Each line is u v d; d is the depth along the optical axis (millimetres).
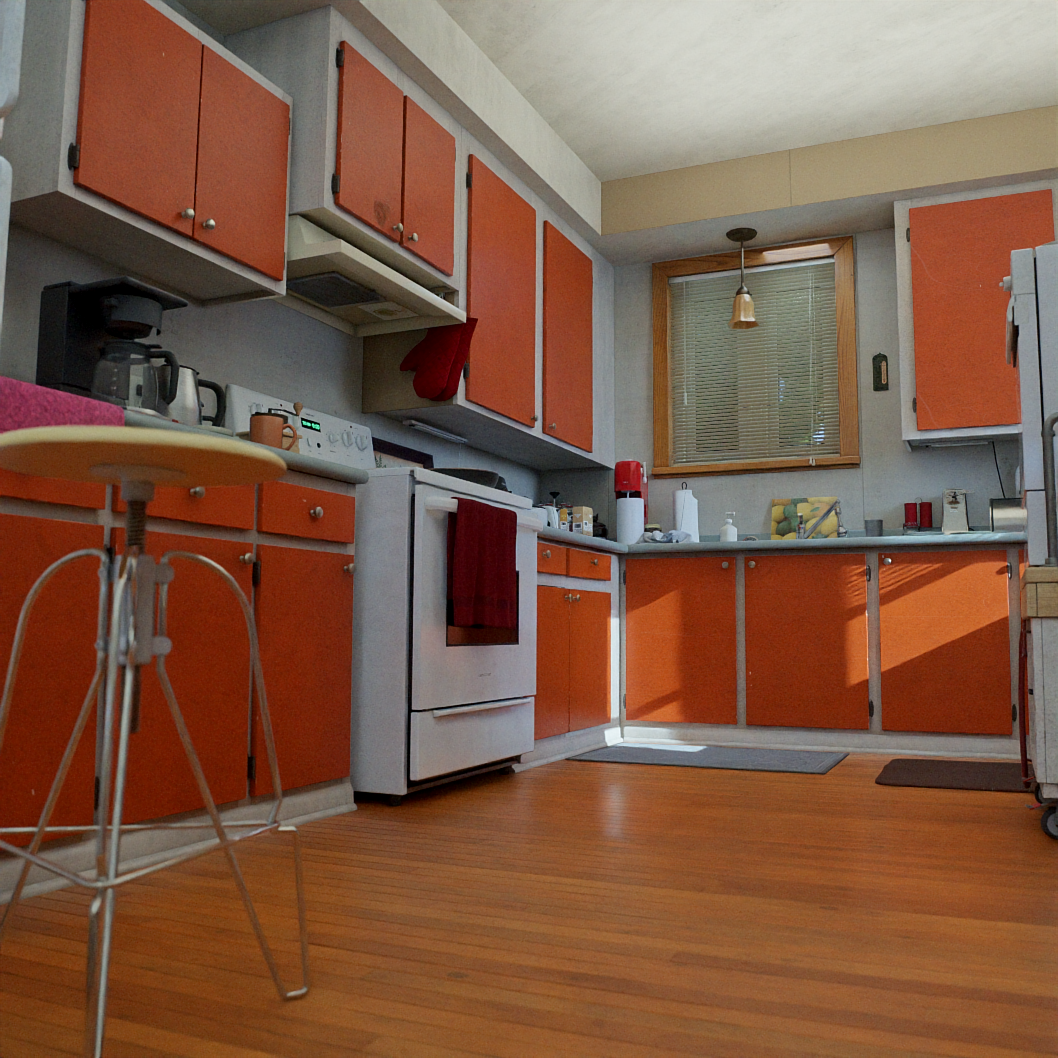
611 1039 1193
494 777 3326
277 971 1297
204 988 1347
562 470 5239
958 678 3900
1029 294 2500
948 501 4360
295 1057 1132
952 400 4208
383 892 1861
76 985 1347
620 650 4482
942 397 4225
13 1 1506
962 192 4278
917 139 4272
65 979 1369
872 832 2427
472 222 3767
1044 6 3406
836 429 4745
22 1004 1272
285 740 2460
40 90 2278
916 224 4326
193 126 2590
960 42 3637
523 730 3332
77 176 2254
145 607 1188
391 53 3282
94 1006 936
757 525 4827
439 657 2843
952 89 3963
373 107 3176
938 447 4528
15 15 1502
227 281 2887
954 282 4243
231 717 2289
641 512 4729
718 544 4285
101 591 1203
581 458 4918
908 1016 1258
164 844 2101
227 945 1534
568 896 1842
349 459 3600
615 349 5197
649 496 5056
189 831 2168
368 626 2822
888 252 4688
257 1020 1239
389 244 3275
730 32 3604
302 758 2517
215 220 2658
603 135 4387
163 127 2494
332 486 2704
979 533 3982
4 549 1772
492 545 3021
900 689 3982
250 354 3258
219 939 1563
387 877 1974
